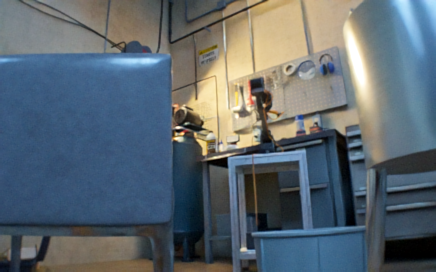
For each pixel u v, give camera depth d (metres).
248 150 2.560
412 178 1.915
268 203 3.044
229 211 3.281
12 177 0.700
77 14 3.197
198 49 3.986
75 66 0.792
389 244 2.356
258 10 3.549
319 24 3.073
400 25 0.970
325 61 2.920
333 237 0.580
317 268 0.570
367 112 1.093
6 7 2.584
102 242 2.965
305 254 0.580
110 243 3.032
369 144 1.088
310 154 2.296
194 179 3.118
